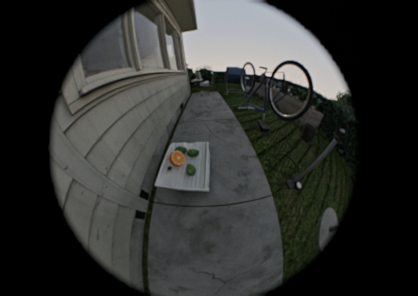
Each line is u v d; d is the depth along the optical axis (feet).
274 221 1.266
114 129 1.125
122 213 0.978
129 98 1.407
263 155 2.643
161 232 1.359
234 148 3.023
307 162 2.104
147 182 2.039
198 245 1.185
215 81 16.940
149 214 1.658
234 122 4.228
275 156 2.591
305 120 3.240
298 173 1.942
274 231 1.093
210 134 3.669
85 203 0.337
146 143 2.212
